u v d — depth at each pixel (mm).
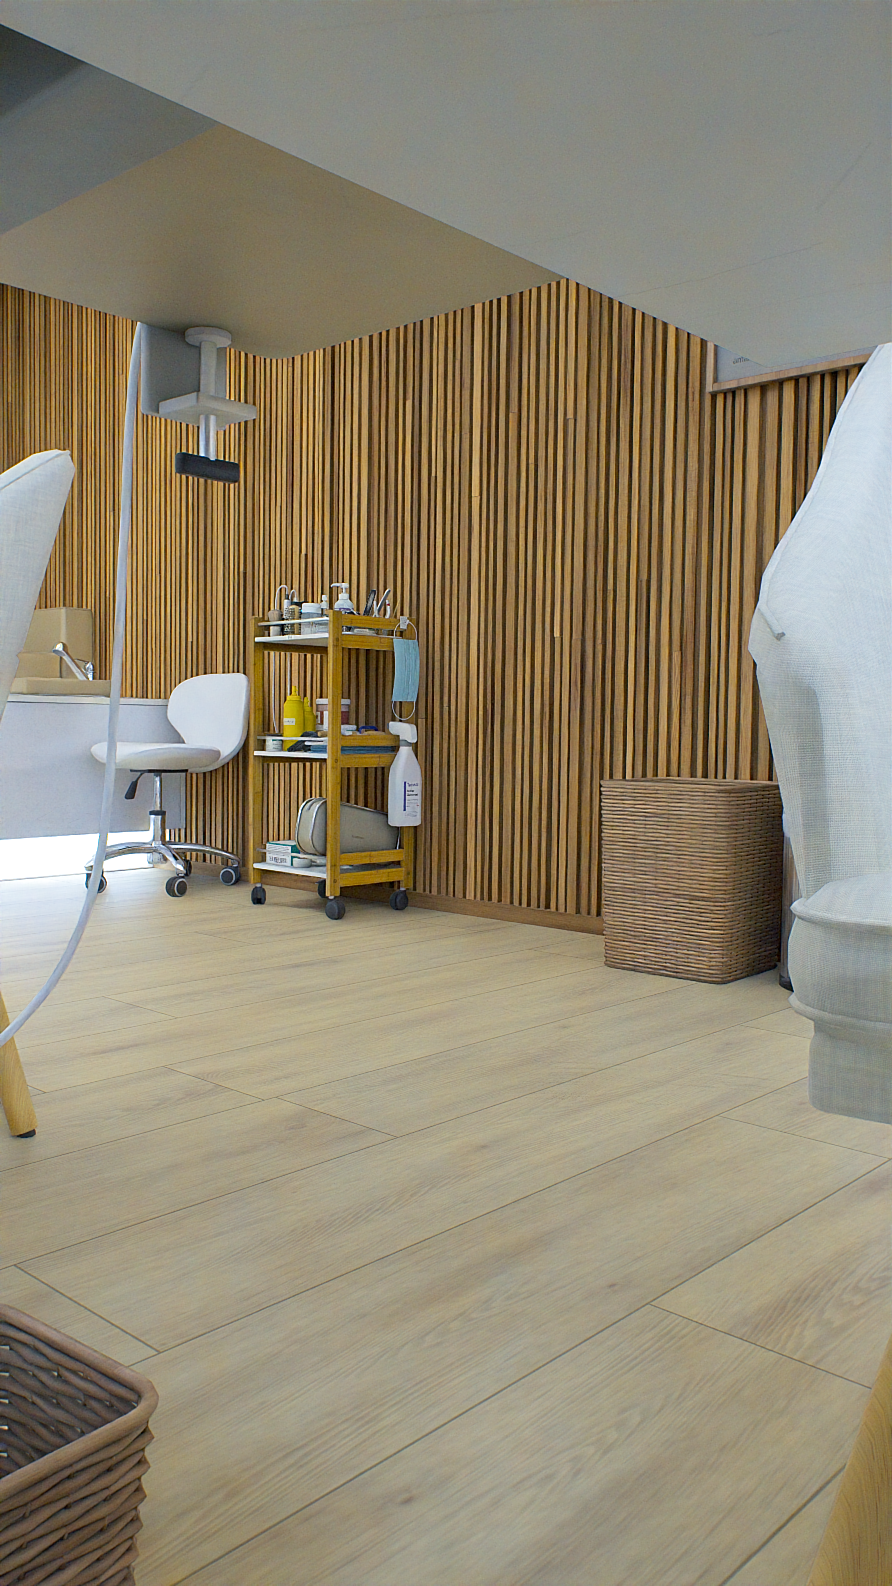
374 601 3596
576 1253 1284
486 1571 800
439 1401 1000
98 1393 765
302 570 3993
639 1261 1266
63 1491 668
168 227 479
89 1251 1273
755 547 2915
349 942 3082
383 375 3726
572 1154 1580
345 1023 2252
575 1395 1011
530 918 3391
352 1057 2024
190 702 4287
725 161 228
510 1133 1658
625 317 3143
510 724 3435
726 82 200
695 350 3011
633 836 2743
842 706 560
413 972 2722
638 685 3145
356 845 3522
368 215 465
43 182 370
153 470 4532
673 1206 1413
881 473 777
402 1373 1042
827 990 517
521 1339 1102
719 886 2622
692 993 2545
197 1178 1480
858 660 650
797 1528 847
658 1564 809
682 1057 2051
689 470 3031
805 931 532
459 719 3556
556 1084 1887
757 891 2720
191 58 195
